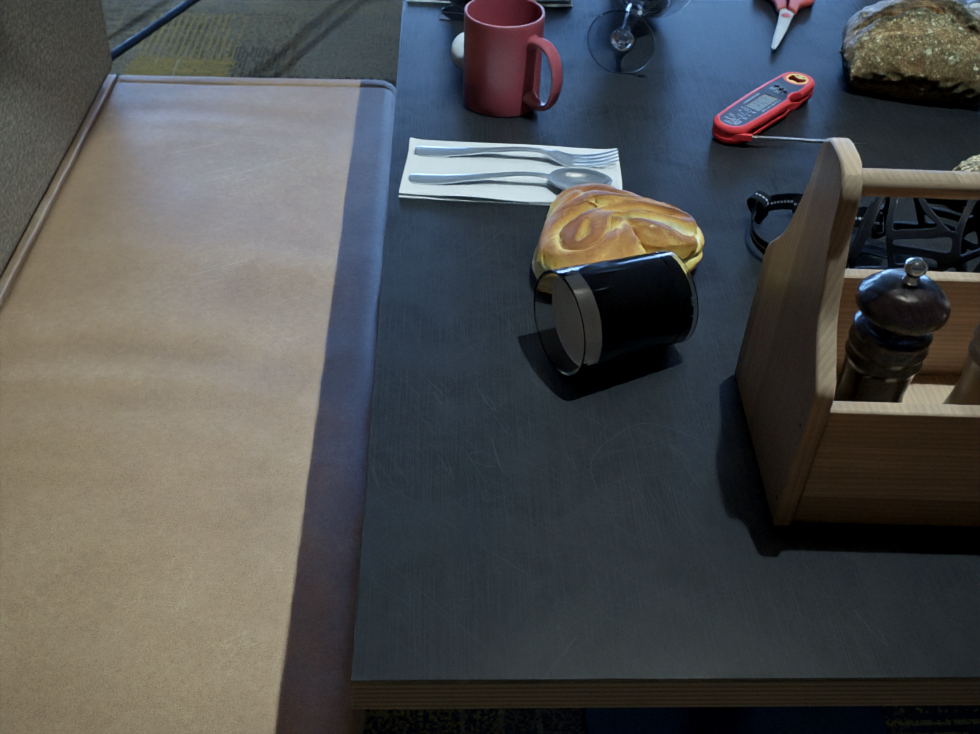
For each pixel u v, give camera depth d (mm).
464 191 974
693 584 654
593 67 1188
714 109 1122
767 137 1056
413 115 1090
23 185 1389
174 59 2811
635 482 716
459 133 1065
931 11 1114
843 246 598
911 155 1063
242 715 912
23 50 1375
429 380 786
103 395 1205
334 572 1028
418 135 1059
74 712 910
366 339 1298
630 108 1117
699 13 1310
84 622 977
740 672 608
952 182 599
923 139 1089
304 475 1122
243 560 1034
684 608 640
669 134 1078
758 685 610
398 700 610
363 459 1154
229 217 1480
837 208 587
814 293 621
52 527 1056
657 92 1147
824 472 660
